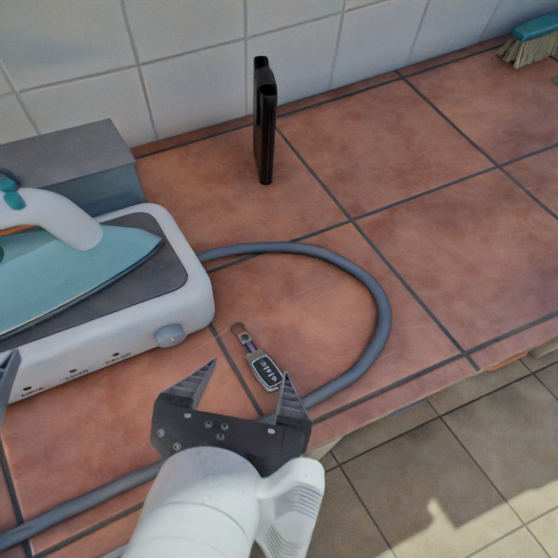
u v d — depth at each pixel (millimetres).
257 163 720
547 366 1520
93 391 555
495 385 1483
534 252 672
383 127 791
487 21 870
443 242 677
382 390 565
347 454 1365
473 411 1440
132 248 495
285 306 618
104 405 547
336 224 688
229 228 679
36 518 478
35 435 530
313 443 532
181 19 619
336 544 1256
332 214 697
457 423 1421
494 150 769
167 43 637
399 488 1327
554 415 1444
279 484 325
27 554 476
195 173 730
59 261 450
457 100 826
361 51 795
